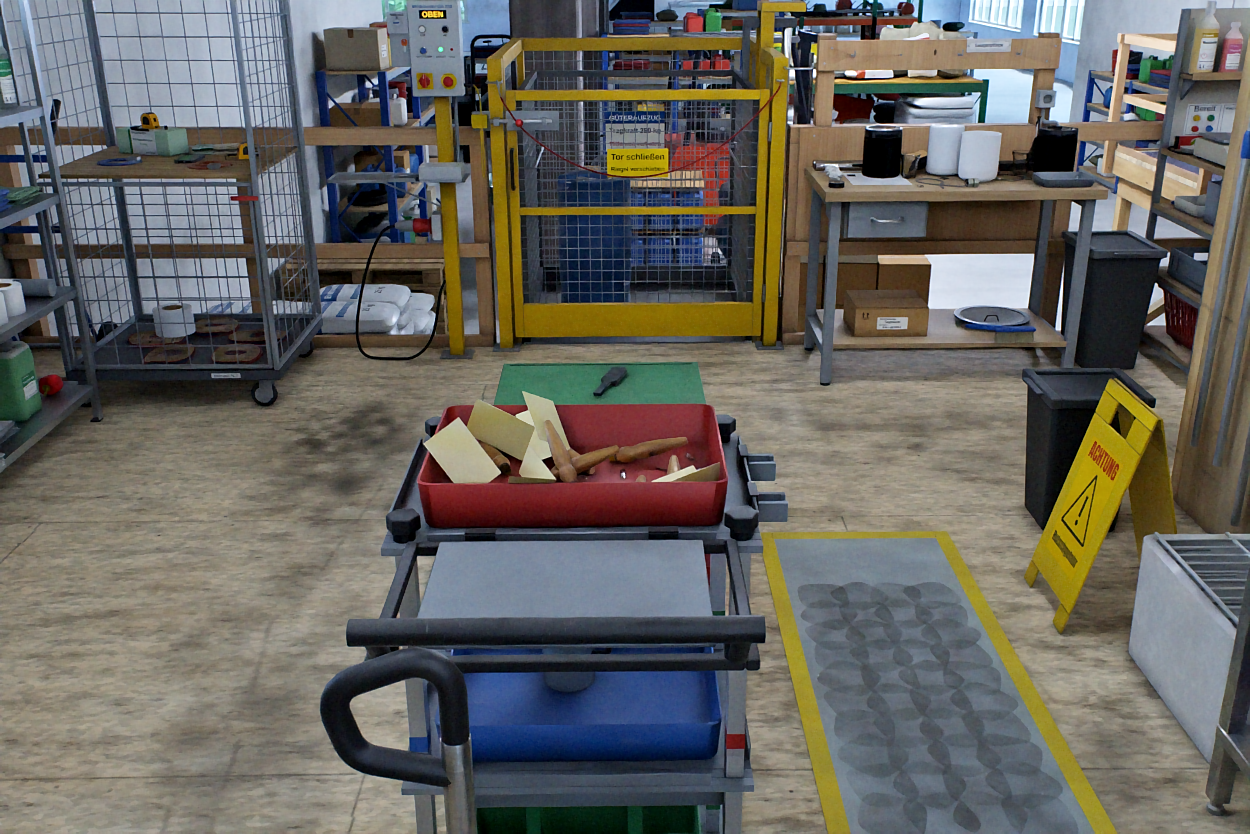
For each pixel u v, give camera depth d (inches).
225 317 205.57
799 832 96.19
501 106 197.57
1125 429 126.54
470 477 67.55
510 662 51.50
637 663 51.52
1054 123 201.53
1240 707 94.37
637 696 75.71
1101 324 197.43
